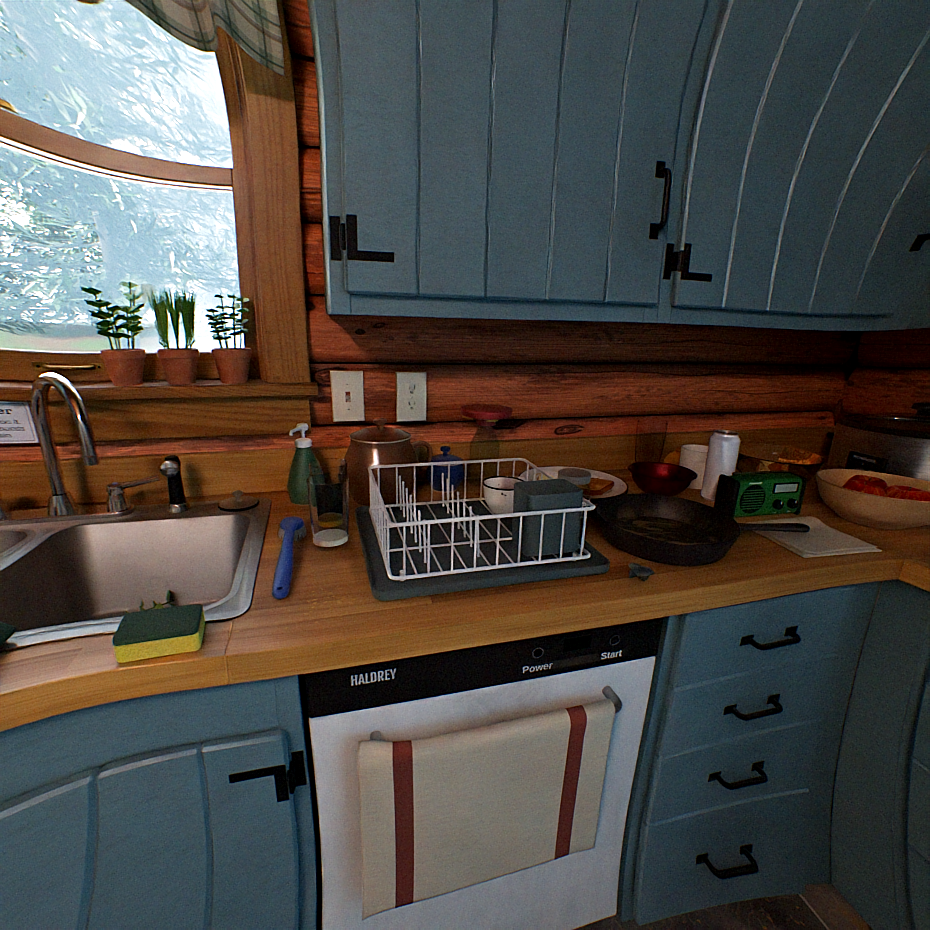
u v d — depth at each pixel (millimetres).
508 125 822
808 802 1148
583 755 835
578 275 930
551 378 1347
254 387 1092
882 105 1001
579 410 1403
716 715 953
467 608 732
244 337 1148
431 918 924
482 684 797
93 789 649
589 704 825
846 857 1174
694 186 942
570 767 834
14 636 643
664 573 853
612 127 869
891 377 1523
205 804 700
